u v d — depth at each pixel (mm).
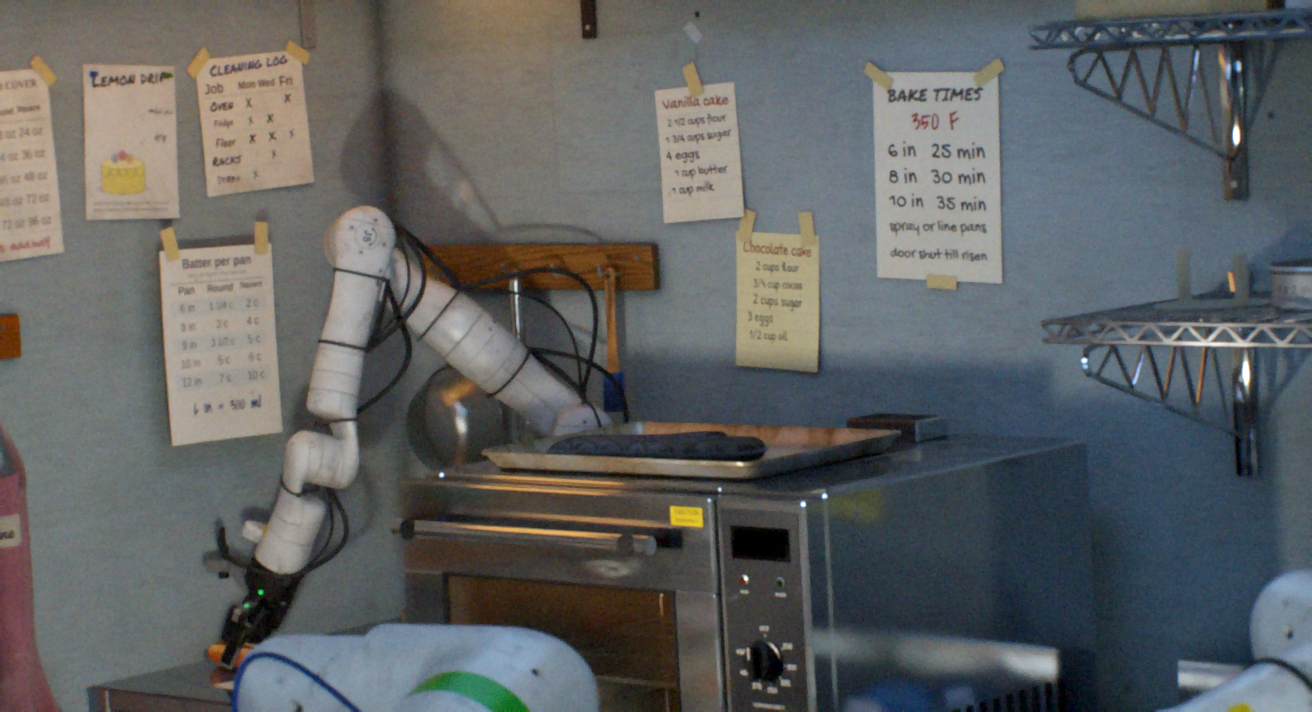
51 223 5032
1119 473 4671
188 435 5168
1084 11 4256
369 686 2728
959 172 4791
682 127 5111
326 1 5421
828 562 4205
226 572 5082
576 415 5056
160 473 5191
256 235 5266
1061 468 4551
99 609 5110
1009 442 4601
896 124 4853
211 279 5204
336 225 5012
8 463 4985
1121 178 4622
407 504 4600
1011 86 4723
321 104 5417
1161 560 4640
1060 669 4557
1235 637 4577
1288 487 4501
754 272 5049
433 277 5455
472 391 5377
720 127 5064
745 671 4251
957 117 4784
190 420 5173
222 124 5267
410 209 5499
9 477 4912
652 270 5158
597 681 4845
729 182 5060
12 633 4935
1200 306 4291
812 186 4965
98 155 5094
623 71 5178
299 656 2782
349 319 4988
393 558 5545
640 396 5220
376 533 5517
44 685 5011
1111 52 4295
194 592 5243
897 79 4844
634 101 5169
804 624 4183
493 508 4497
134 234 5148
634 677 4901
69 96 5055
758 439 4548
